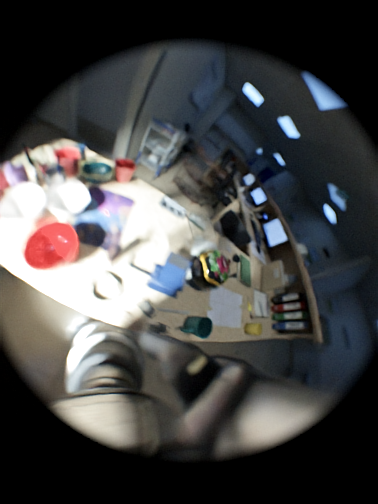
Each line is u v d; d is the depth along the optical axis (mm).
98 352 274
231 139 3539
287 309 752
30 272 161
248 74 845
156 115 1107
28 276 155
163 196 569
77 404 56
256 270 943
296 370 2068
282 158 3450
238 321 562
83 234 296
